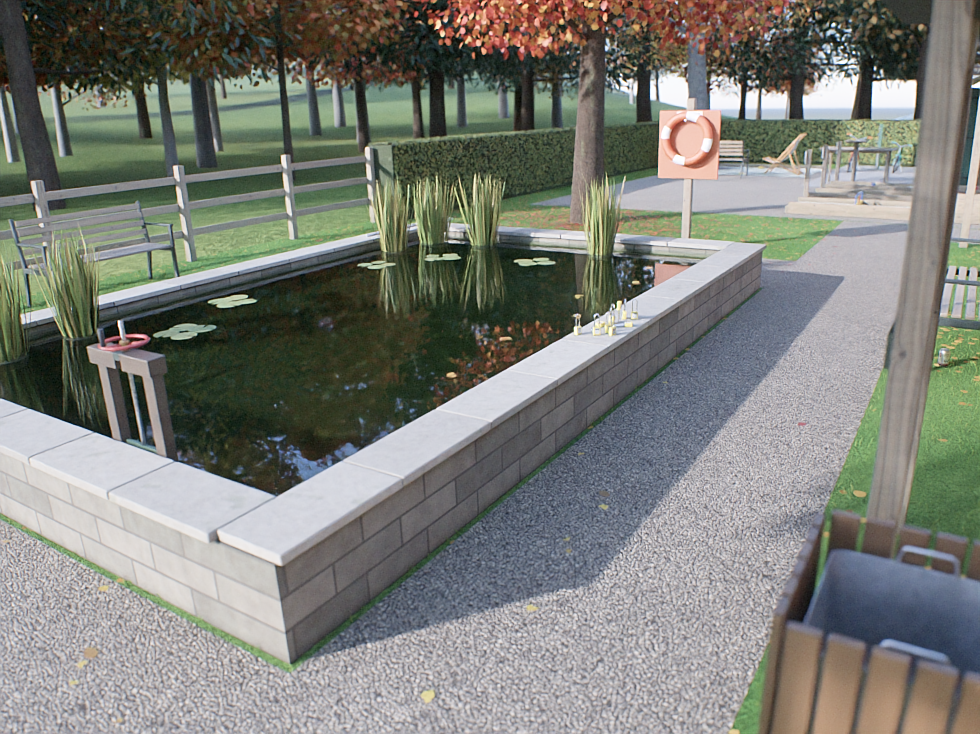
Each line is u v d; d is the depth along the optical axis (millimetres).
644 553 2996
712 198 14131
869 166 20547
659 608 2661
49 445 3121
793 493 3409
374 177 12112
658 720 2166
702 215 11993
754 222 11170
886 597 1610
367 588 2728
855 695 1262
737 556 2950
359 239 8009
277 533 2415
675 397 4581
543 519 3273
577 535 3141
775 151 21987
